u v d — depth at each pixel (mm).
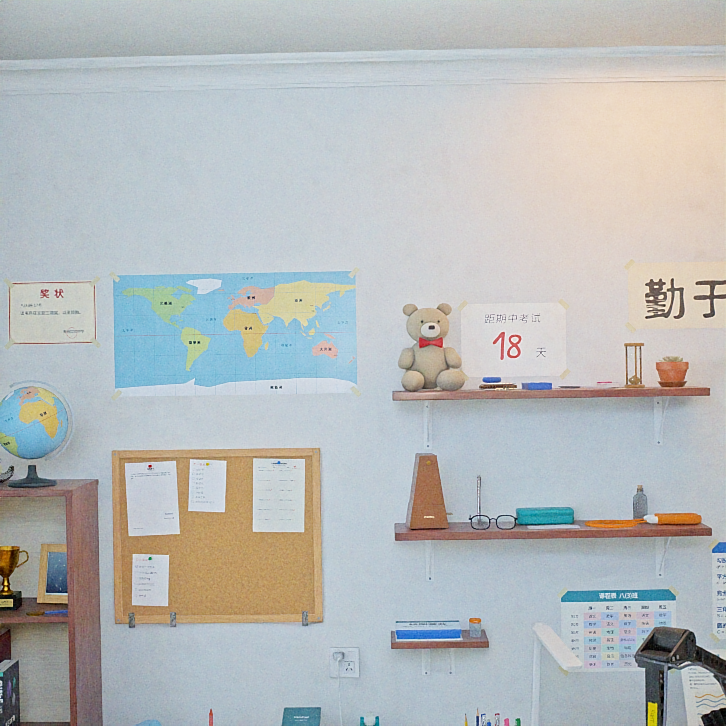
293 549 3674
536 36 3464
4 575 3499
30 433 3405
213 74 3663
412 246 3677
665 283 3661
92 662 3567
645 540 3665
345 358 3680
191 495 3679
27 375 3701
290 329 3683
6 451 3703
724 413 3659
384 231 3678
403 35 3434
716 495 3660
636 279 3662
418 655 3679
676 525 3516
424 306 3676
